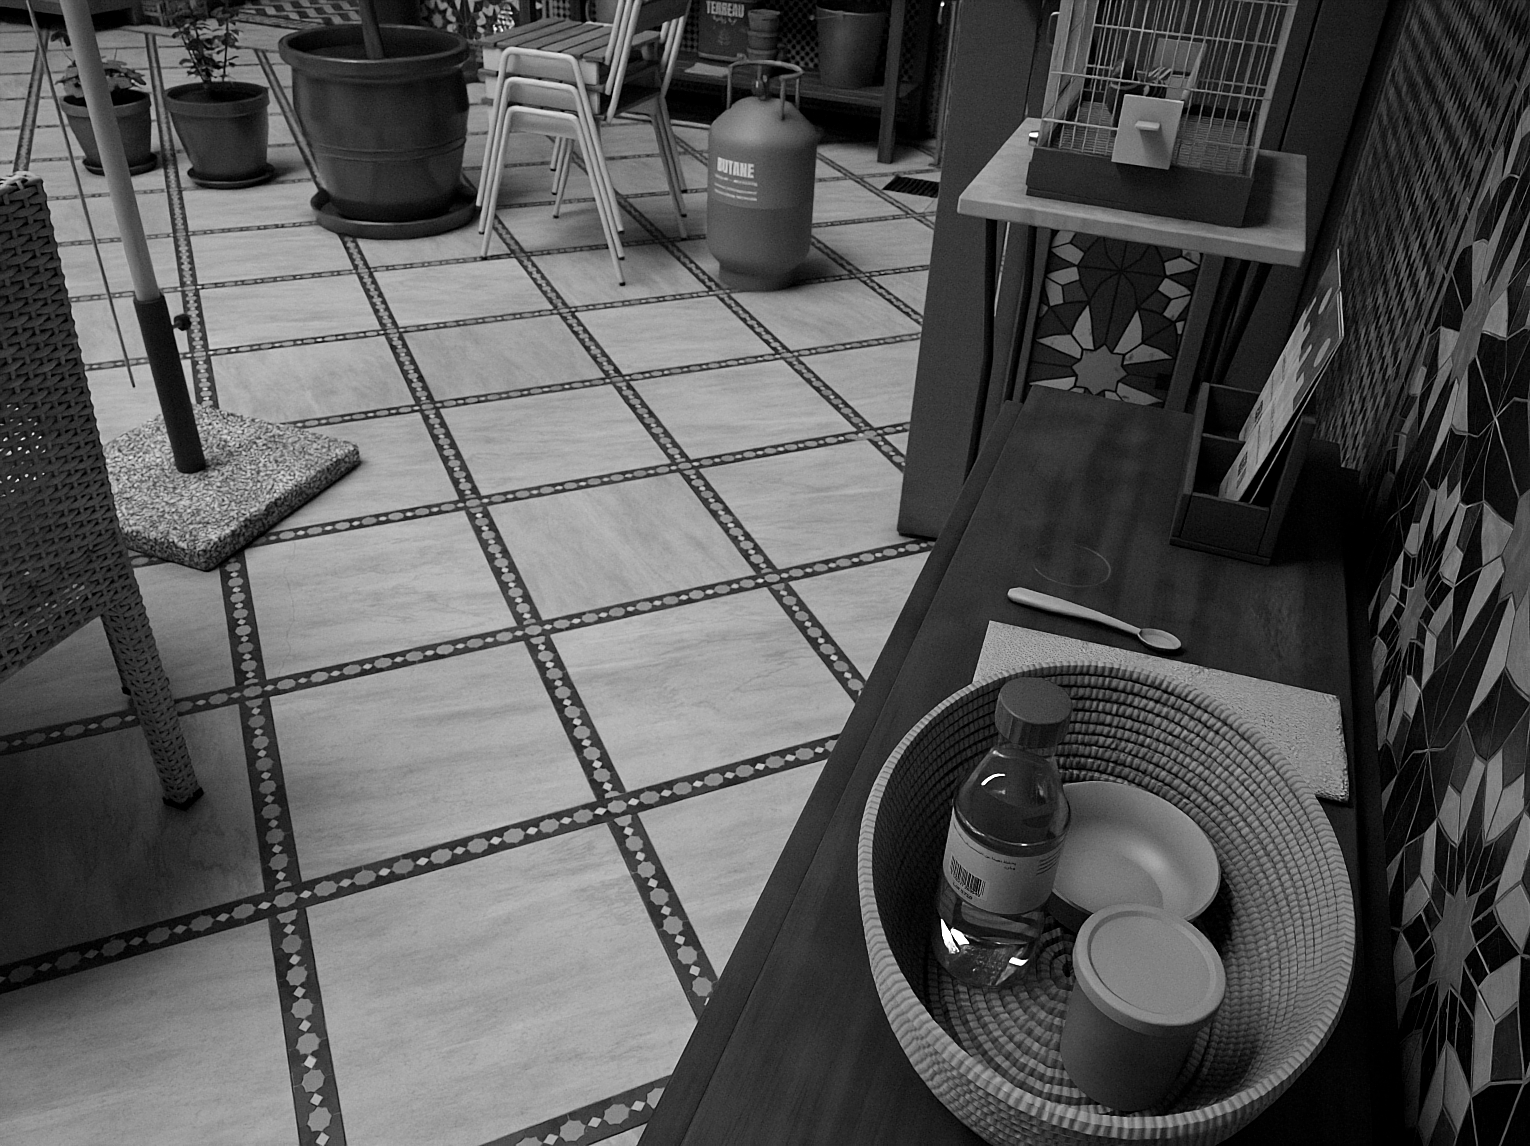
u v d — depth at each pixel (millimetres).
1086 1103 566
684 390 2881
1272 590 945
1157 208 1352
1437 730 706
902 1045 533
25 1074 1353
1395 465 1006
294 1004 1445
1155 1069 540
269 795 1724
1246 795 651
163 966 1479
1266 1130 565
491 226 3472
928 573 983
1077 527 1009
